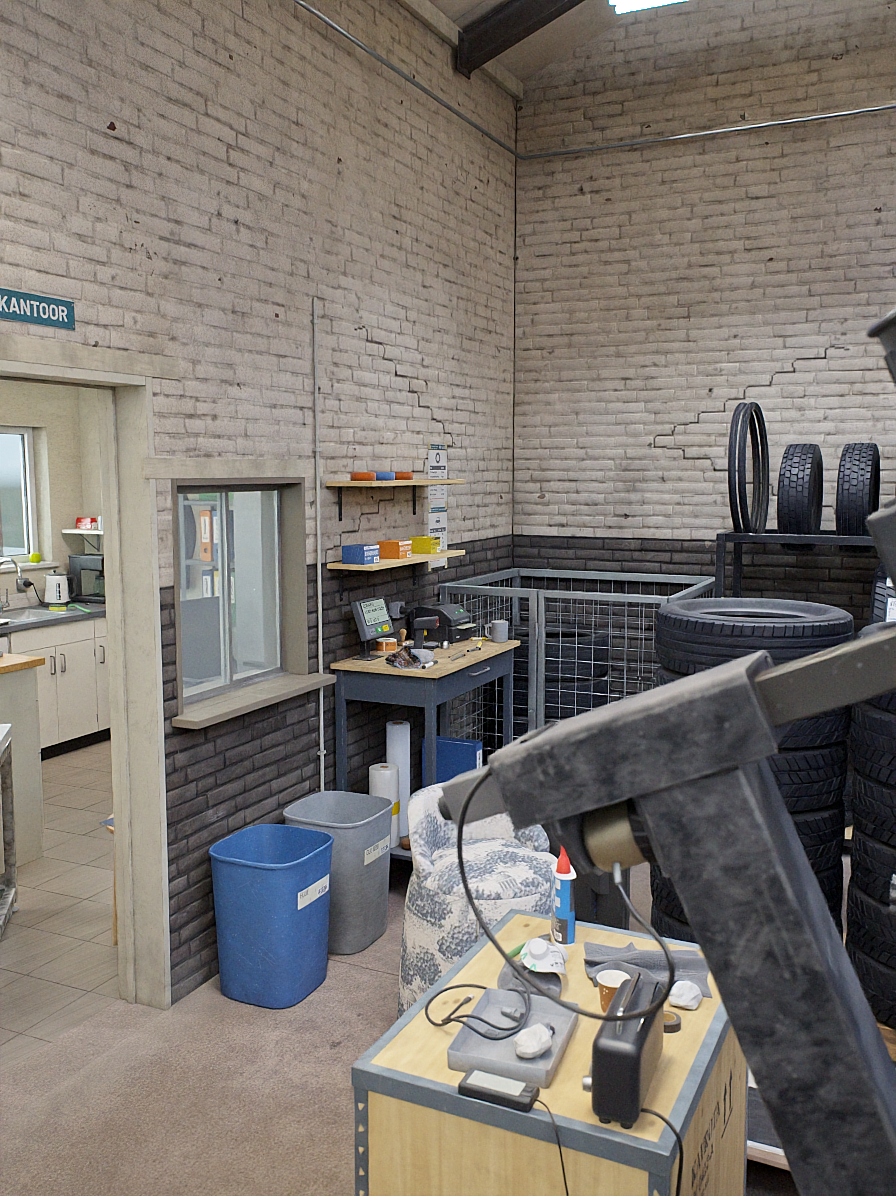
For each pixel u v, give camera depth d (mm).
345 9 4381
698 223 5656
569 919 2558
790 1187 2804
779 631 3283
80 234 3157
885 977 3293
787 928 1183
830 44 5305
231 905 3686
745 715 1163
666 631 3510
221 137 3712
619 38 5732
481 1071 2000
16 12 2921
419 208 5036
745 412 5121
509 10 5162
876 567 5103
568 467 6106
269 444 4051
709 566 5829
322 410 4374
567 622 6212
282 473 4132
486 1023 2153
